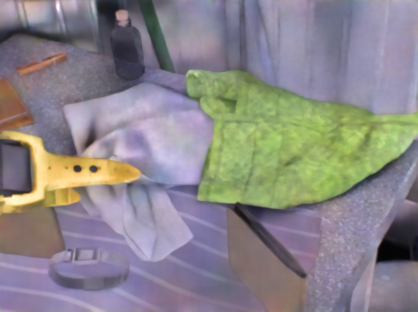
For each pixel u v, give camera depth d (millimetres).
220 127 906
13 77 1065
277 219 832
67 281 773
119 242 817
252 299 751
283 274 670
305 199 830
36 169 454
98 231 831
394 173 881
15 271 792
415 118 886
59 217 849
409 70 1629
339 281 765
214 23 1735
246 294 756
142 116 947
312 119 925
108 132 939
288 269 658
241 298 752
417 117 889
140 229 789
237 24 1776
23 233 779
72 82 1049
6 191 446
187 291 763
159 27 1296
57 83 1049
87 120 967
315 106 933
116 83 1042
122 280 766
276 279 688
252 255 713
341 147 877
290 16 1688
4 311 753
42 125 979
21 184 449
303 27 1691
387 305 1365
